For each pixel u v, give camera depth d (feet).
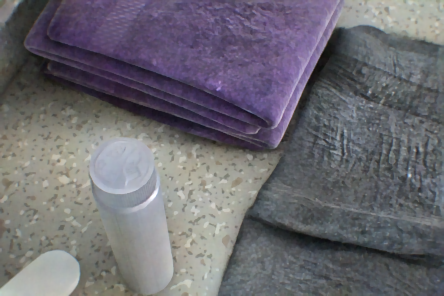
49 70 1.896
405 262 1.644
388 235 1.577
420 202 1.730
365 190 1.748
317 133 1.831
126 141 1.185
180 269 1.651
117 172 1.155
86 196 1.752
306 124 1.846
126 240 1.313
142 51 1.684
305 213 1.622
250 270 1.627
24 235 1.694
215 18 1.727
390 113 1.874
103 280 1.635
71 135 1.847
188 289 1.625
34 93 1.919
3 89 1.903
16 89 1.926
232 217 1.723
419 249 1.602
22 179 1.776
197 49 1.683
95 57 1.734
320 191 1.737
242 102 1.620
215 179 1.780
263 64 1.656
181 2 1.759
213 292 1.621
